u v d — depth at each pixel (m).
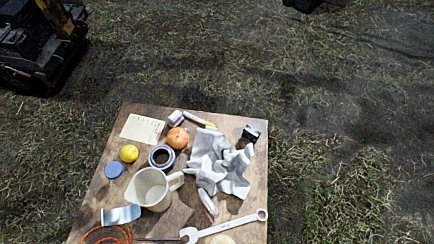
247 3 2.715
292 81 2.105
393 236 1.460
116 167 0.695
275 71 2.167
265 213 0.733
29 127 1.861
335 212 1.529
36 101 1.993
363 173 1.664
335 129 1.849
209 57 2.261
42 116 1.911
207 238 0.701
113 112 1.934
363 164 1.699
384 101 1.989
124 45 2.350
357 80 2.110
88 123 1.880
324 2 2.723
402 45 2.342
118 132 0.888
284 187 1.613
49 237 1.452
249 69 2.180
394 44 2.351
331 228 1.479
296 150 1.756
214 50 2.306
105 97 2.012
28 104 1.976
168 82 2.099
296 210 1.535
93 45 2.350
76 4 1.949
